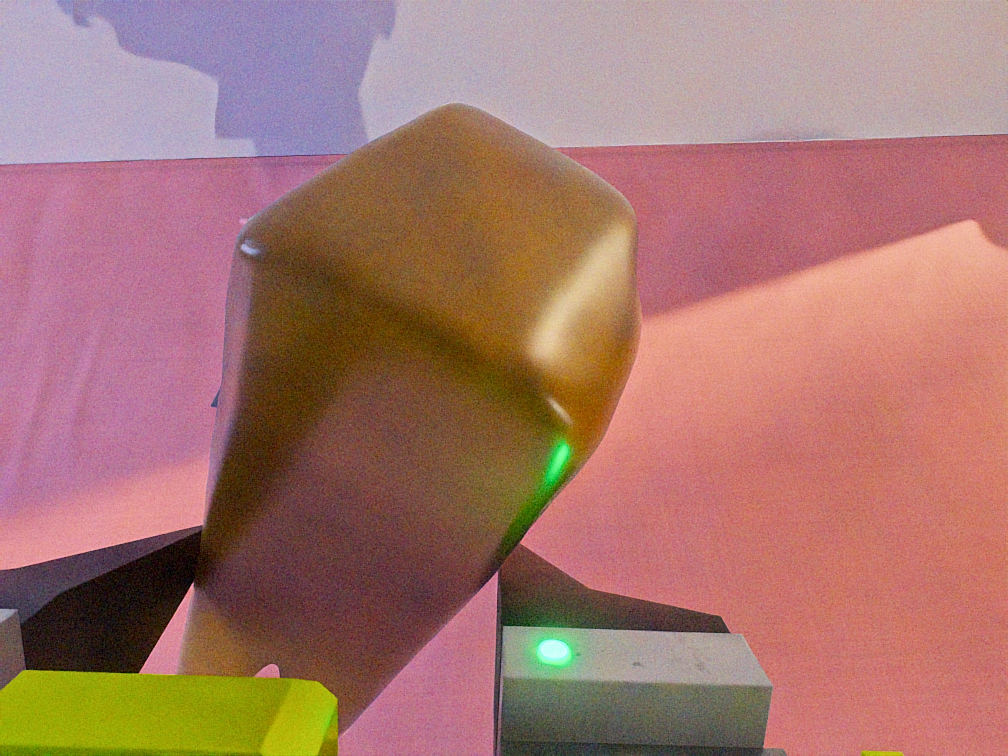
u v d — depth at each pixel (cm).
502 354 7.1
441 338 7.1
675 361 34.9
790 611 27.0
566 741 8.3
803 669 25.7
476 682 25.4
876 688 25.3
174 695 6.0
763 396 33.5
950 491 30.3
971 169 44.8
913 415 32.8
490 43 39.5
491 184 8.3
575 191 8.8
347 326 7.4
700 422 32.6
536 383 7.1
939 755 23.9
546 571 12.3
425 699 25.1
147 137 44.0
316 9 37.2
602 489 30.4
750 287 38.1
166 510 29.8
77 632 10.3
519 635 9.0
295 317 7.6
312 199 7.5
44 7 36.4
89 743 5.4
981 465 31.1
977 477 30.7
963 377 34.2
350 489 10.5
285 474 10.8
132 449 31.7
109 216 42.0
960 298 37.6
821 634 26.5
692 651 8.8
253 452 10.7
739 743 8.4
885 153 45.9
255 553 12.6
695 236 40.8
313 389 8.7
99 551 12.3
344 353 7.8
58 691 5.9
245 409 9.9
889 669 25.7
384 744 24.2
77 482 30.7
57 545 28.8
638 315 8.7
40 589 9.9
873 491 30.3
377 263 7.2
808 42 40.4
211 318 36.8
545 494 8.7
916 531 29.1
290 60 39.8
